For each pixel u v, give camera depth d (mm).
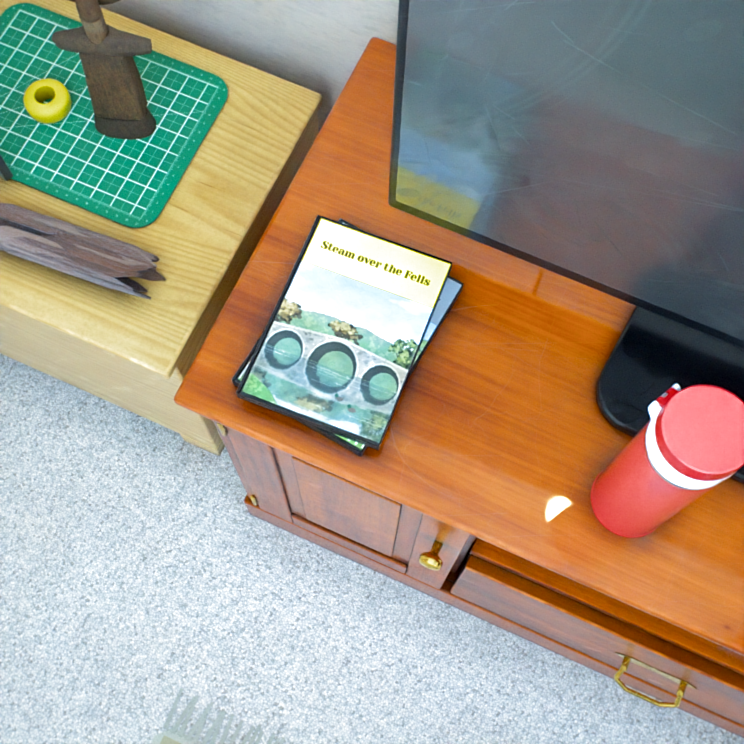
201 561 1423
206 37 1300
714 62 593
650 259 812
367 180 1002
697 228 747
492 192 823
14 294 1102
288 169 1220
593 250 836
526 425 918
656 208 747
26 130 1171
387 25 1124
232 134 1179
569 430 917
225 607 1401
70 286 1107
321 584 1415
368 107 1032
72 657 1374
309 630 1393
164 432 1486
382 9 1103
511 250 896
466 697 1368
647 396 915
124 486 1457
